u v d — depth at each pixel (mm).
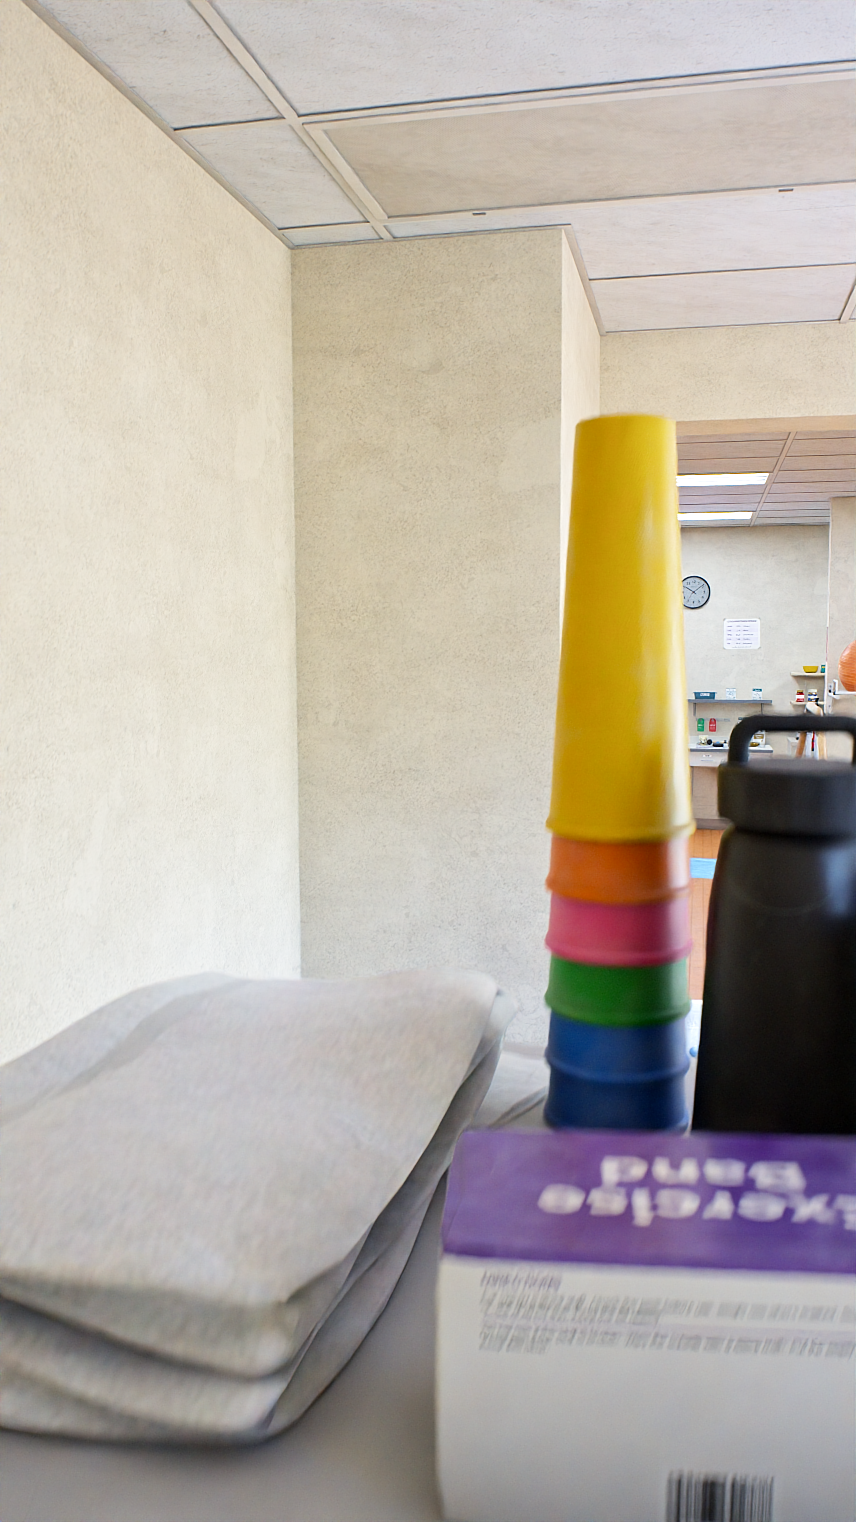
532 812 3124
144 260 2308
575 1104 527
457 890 3190
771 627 11182
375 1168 421
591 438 505
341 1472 316
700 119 2324
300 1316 339
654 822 506
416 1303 397
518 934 3166
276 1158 398
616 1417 286
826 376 3886
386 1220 431
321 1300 350
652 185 2670
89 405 2115
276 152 2490
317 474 3158
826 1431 281
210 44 2026
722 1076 468
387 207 2807
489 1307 287
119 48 2038
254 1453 323
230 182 2655
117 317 2208
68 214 2028
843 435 6063
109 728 2214
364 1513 301
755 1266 280
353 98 2239
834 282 3420
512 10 1921
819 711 5963
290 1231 363
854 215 2869
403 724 3176
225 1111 445
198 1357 331
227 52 2055
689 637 11357
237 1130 425
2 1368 340
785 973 449
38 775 1978
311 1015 561
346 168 2553
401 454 3103
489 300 3013
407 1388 352
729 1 1891
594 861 511
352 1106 462
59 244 2003
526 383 3014
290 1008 578
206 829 2662
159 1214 355
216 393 2664
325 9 1916
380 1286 397
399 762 3189
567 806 518
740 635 11250
